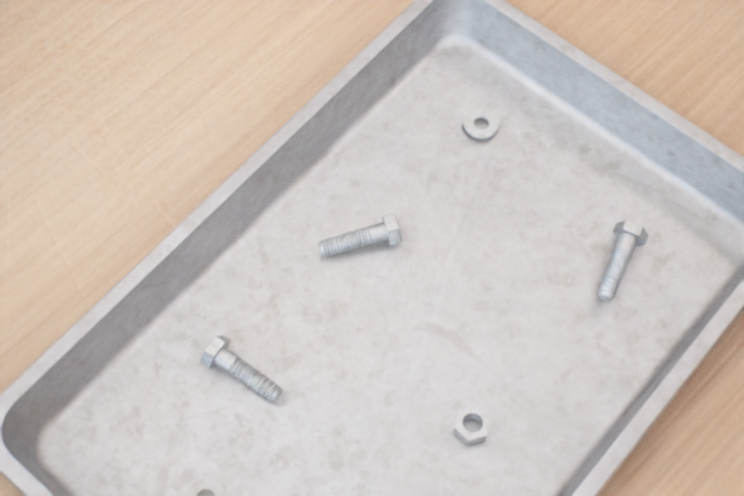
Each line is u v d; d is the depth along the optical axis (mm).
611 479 489
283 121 567
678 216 542
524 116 567
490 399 503
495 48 577
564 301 524
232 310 522
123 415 500
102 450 494
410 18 557
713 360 512
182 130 565
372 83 558
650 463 492
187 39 589
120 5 598
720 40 588
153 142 562
